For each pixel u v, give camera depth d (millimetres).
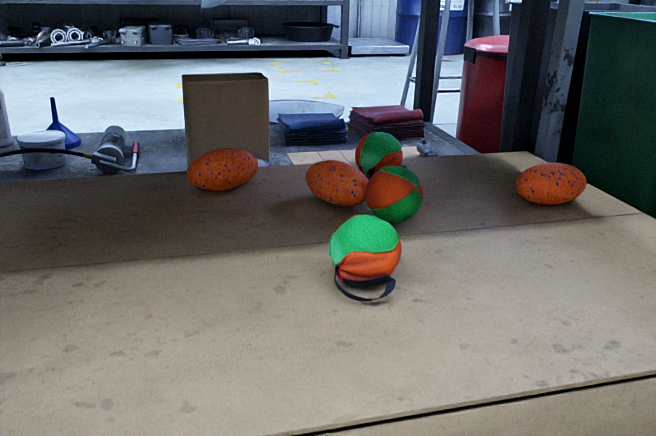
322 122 1836
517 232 1042
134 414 607
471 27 2475
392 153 1224
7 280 848
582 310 811
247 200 1150
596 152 1421
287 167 1338
